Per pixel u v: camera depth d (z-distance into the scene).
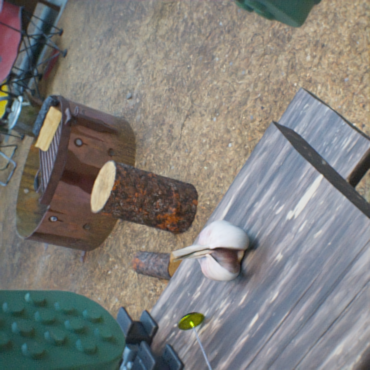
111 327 0.079
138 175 1.843
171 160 2.233
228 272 0.439
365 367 0.337
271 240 0.438
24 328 0.068
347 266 0.363
